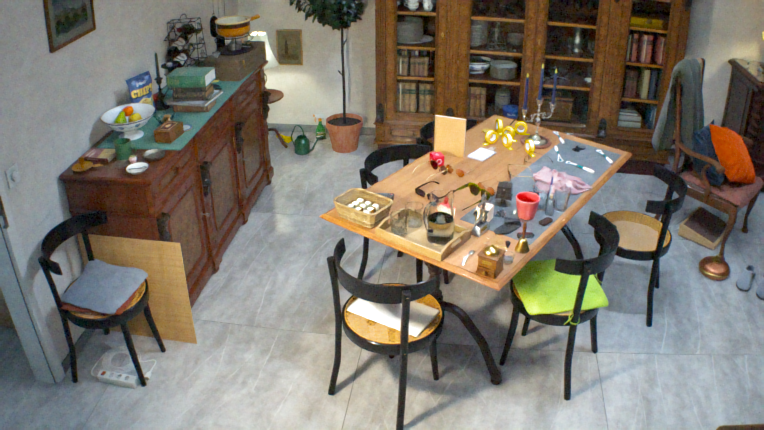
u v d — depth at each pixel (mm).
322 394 3031
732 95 4927
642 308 3575
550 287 2947
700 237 4128
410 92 5100
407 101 5136
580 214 4521
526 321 3331
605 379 3085
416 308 2862
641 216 3587
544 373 3143
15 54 2514
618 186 4899
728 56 4922
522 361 3226
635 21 4584
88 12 3052
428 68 5196
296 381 3105
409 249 2740
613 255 2743
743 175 3840
